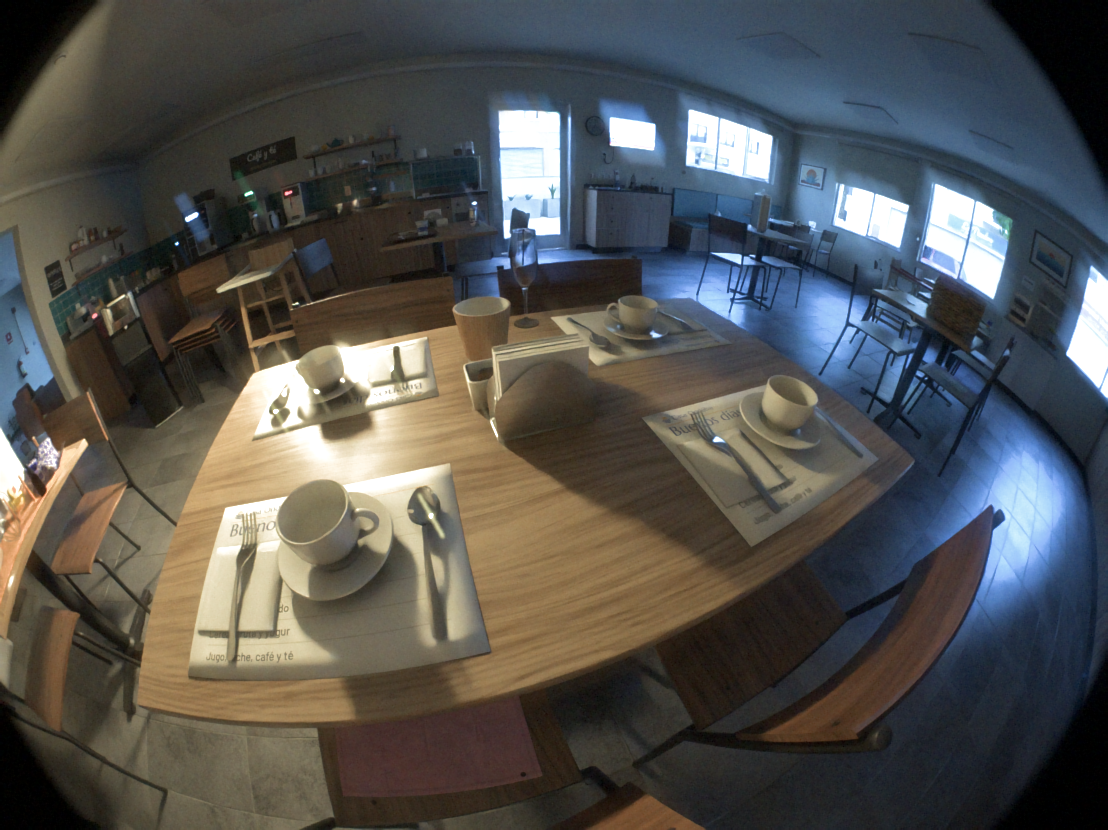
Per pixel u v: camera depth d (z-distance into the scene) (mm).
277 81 2093
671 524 381
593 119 3701
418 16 1681
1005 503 979
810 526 359
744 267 4477
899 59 839
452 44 2452
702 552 349
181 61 782
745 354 702
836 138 3588
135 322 1452
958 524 999
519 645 282
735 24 1546
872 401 1697
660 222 4498
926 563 340
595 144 3947
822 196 4430
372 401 579
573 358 458
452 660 268
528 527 385
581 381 479
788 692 711
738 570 327
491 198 4051
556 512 400
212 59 1033
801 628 505
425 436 507
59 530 843
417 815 297
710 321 839
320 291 3530
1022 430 1480
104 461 1411
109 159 1249
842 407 550
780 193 5099
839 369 2177
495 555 357
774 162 4704
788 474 428
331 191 3317
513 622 299
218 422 1770
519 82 3188
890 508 1172
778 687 732
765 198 2395
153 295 2277
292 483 428
